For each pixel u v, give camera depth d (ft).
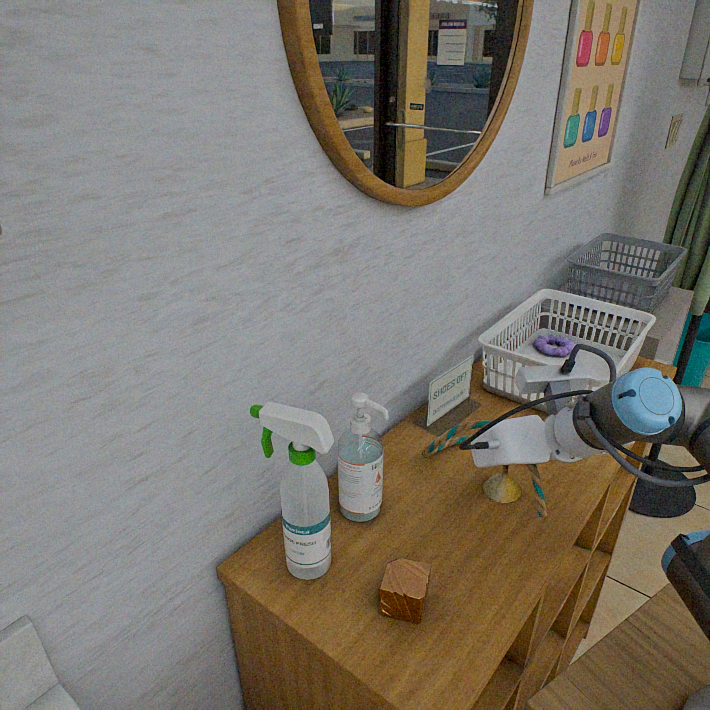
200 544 2.406
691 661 2.559
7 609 1.776
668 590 2.902
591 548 3.660
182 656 2.536
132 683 2.331
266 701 2.744
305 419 2.052
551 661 3.944
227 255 2.050
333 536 2.585
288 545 2.309
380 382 3.174
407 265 3.025
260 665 2.608
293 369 2.541
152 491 2.108
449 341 3.708
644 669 2.529
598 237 4.975
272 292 2.289
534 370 2.294
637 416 1.731
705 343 7.506
